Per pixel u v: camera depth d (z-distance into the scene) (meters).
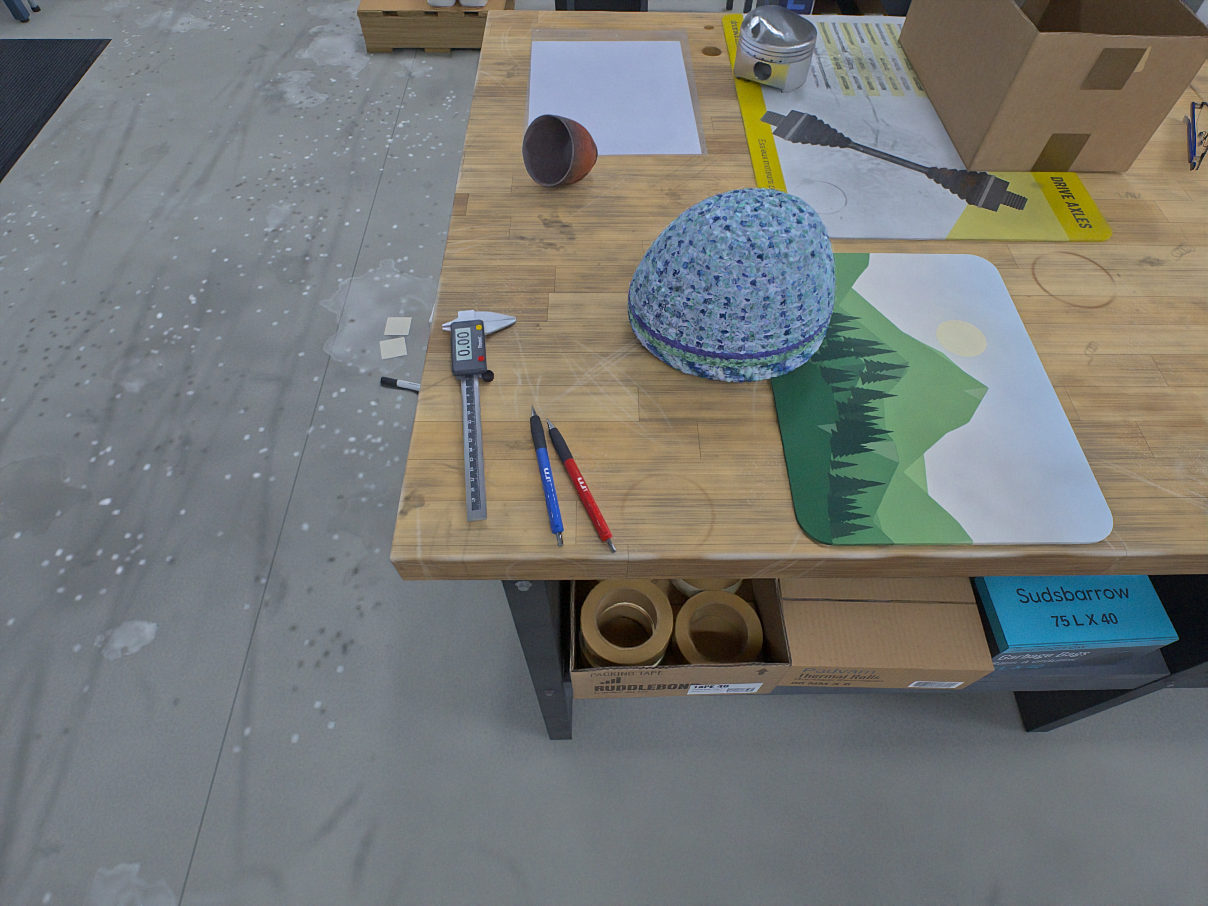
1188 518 0.573
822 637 0.847
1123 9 0.829
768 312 0.579
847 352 0.662
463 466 0.588
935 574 0.581
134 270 1.851
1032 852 1.132
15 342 1.702
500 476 0.583
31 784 1.158
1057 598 0.861
